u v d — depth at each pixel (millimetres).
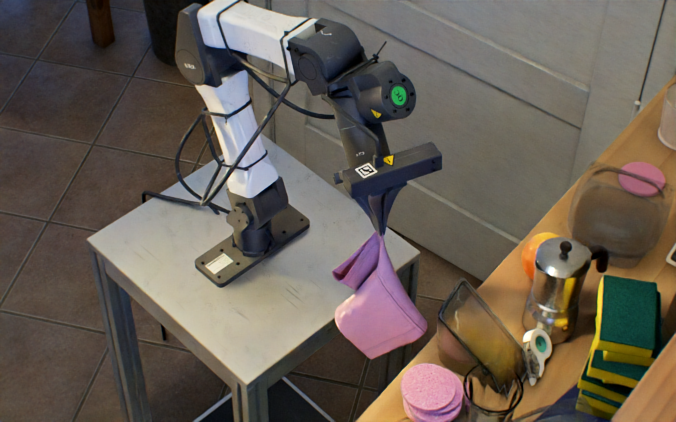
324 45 1474
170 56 3498
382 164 1440
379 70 1441
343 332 1718
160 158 3255
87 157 3251
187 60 1661
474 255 2919
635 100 2312
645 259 1822
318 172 3143
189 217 1962
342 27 1499
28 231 3052
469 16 2487
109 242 1919
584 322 1733
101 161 3239
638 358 1521
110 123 3348
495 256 2868
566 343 1705
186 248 1914
